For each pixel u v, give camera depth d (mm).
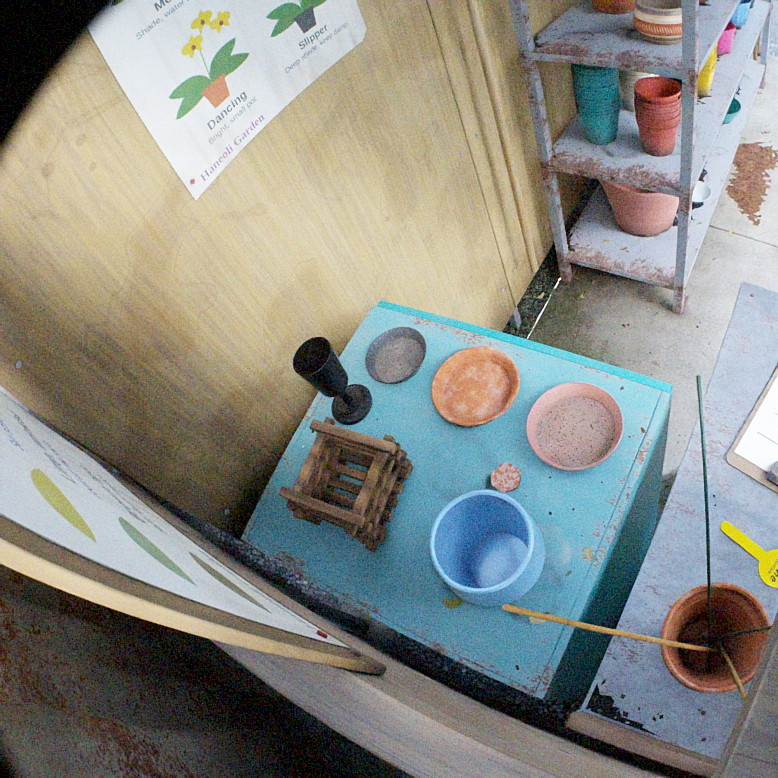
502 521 803
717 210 2148
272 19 606
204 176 660
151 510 487
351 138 922
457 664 1594
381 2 790
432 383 910
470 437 893
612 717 707
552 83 1535
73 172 441
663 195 1693
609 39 1193
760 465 815
